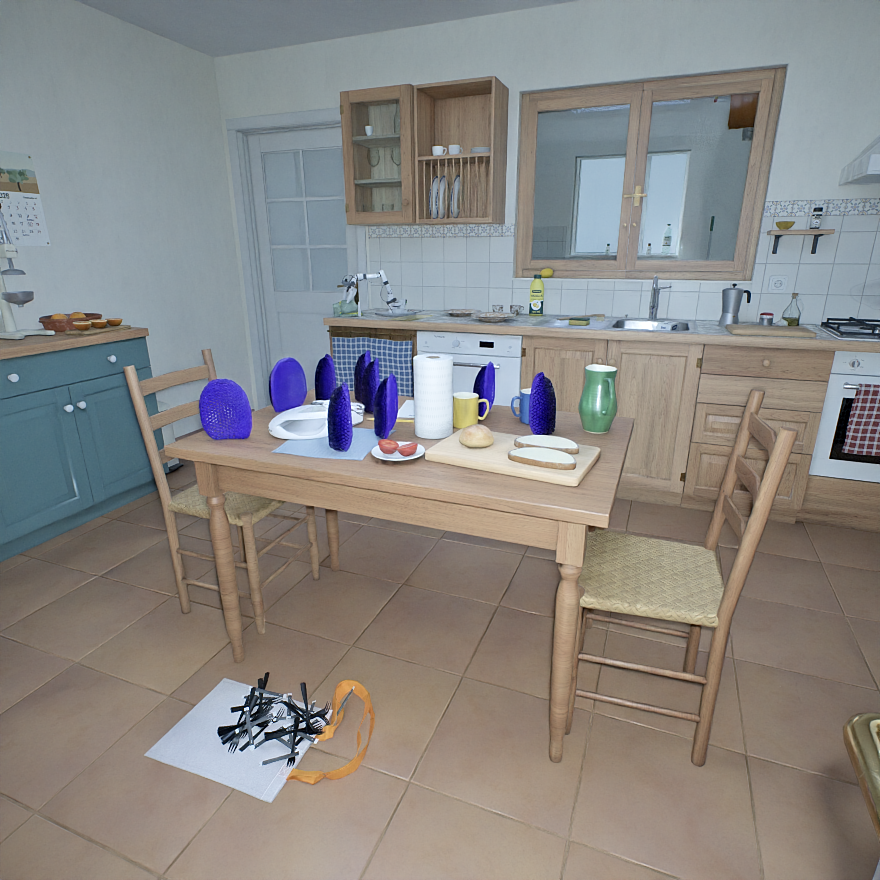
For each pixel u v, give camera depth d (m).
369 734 1.552
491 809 1.352
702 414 2.695
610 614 2.075
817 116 2.677
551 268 3.359
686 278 3.130
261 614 1.946
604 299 3.266
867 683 1.738
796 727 1.579
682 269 3.106
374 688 1.725
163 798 1.381
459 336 3.031
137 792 1.396
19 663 1.836
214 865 1.230
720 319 2.877
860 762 0.260
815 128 2.693
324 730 1.547
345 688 1.708
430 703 1.667
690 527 2.717
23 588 2.245
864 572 2.334
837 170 2.710
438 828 1.307
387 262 3.689
